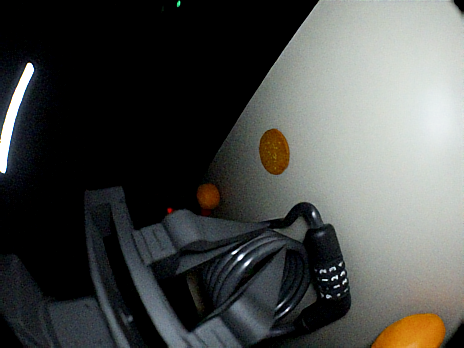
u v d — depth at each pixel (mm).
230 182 309
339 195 111
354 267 98
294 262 155
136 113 2618
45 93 1288
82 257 1610
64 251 1434
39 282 715
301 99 130
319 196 130
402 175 67
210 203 355
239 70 1606
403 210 66
